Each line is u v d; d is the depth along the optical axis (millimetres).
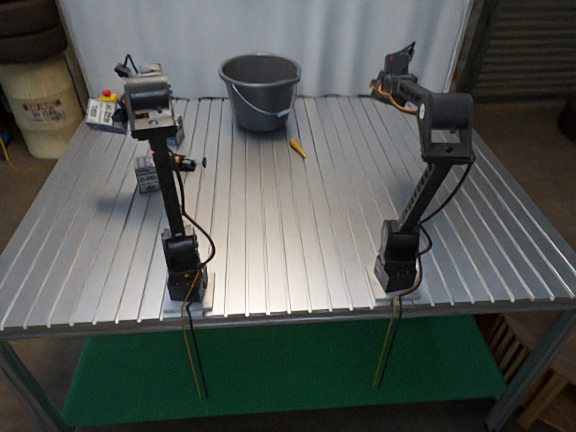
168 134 823
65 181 1570
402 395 1683
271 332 1891
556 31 3796
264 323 1191
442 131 1893
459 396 1685
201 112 1997
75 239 1341
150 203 1481
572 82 4130
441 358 1808
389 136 1872
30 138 3248
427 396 1682
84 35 1892
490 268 1273
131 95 817
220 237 1357
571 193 3090
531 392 1828
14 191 3012
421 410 1877
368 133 1872
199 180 1589
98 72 1995
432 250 1327
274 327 1911
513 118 3947
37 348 2082
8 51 2744
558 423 1733
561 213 2917
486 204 1504
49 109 3104
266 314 1150
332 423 1828
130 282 1212
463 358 1810
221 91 2096
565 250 1336
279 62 1903
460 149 800
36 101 3036
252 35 1949
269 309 1150
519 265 1284
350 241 1352
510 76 4033
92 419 1598
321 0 1858
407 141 1824
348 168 1676
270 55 1905
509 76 4032
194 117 1959
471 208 1486
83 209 1451
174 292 1120
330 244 1340
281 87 1713
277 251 1313
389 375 1745
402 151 1763
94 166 1646
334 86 2144
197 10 1859
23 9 2657
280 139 1822
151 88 825
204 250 1312
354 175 1628
